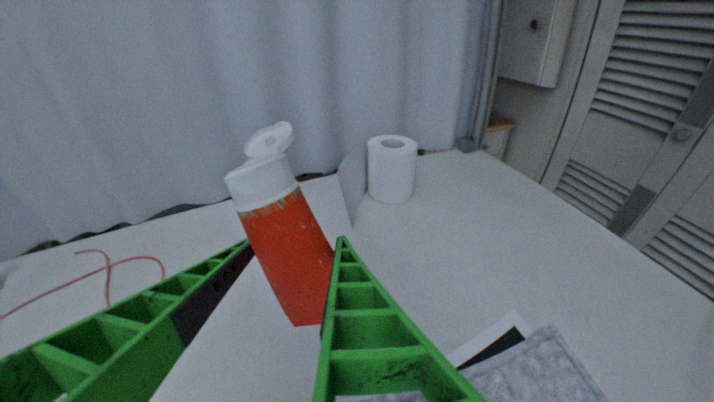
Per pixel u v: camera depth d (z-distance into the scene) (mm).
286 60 275
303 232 103
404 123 402
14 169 155
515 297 176
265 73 265
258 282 206
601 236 222
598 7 403
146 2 152
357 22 274
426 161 413
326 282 118
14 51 110
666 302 128
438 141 447
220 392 117
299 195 104
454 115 417
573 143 625
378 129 375
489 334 151
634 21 334
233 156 313
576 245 216
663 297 133
